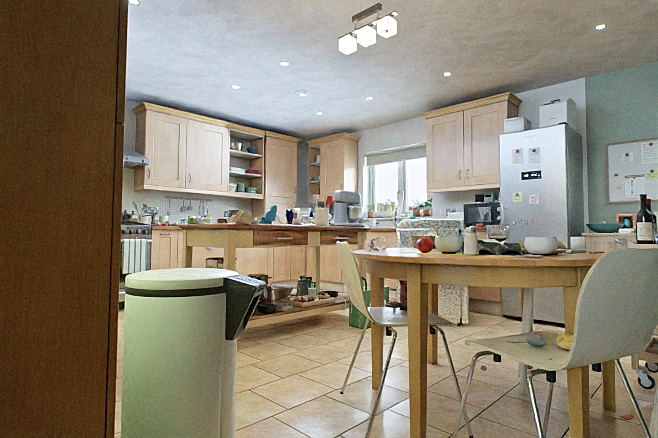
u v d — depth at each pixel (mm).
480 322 3670
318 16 2912
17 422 707
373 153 5912
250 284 1205
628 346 1134
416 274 1498
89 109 804
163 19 2965
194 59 3640
